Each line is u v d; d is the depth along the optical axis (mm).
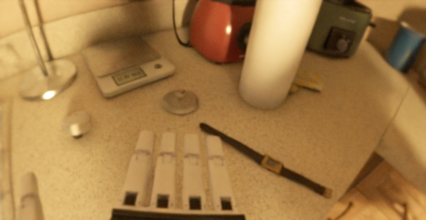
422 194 342
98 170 280
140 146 167
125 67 432
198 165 159
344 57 648
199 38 501
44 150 287
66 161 281
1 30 354
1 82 392
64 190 248
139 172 142
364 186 473
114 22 521
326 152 345
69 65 439
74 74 419
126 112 368
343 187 296
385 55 695
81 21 463
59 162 278
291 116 404
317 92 474
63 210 229
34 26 397
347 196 527
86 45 509
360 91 505
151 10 565
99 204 245
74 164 280
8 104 345
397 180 392
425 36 574
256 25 330
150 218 102
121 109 372
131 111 371
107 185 266
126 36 540
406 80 610
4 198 217
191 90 431
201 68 494
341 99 466
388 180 419
